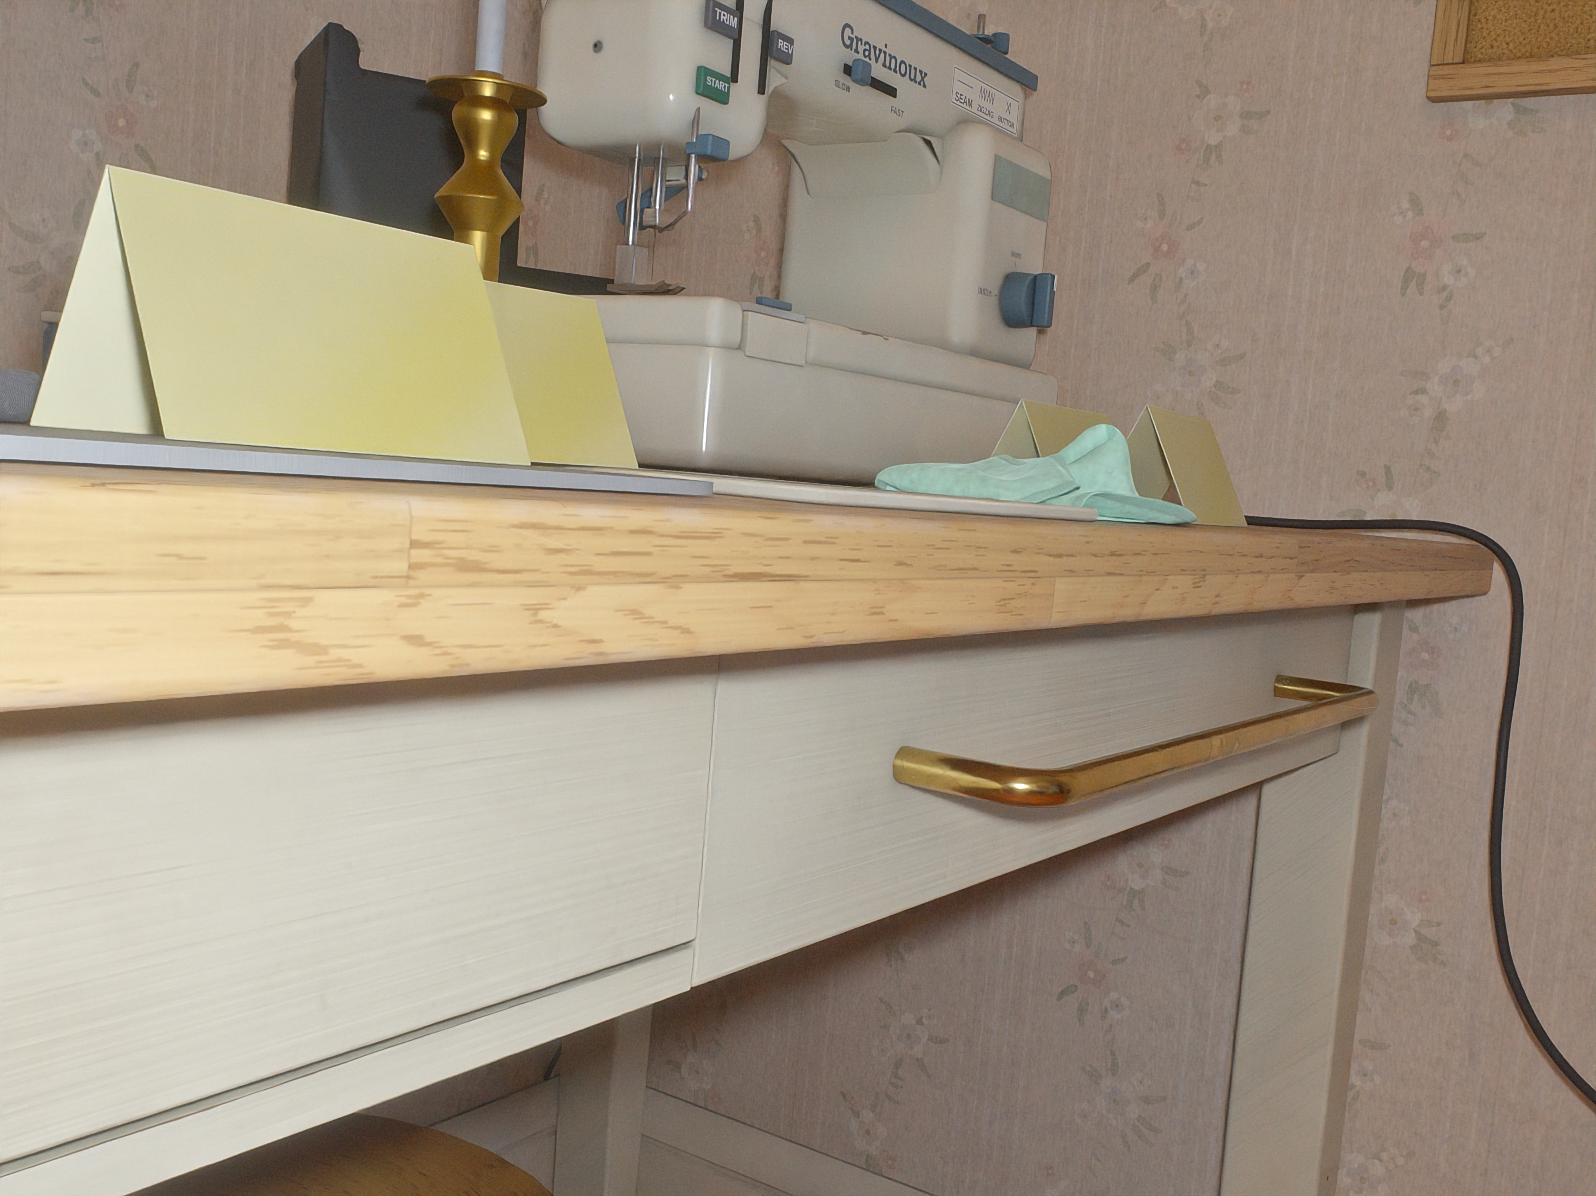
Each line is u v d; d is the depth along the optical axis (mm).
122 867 263
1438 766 1004
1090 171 1132
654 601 291
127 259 319
